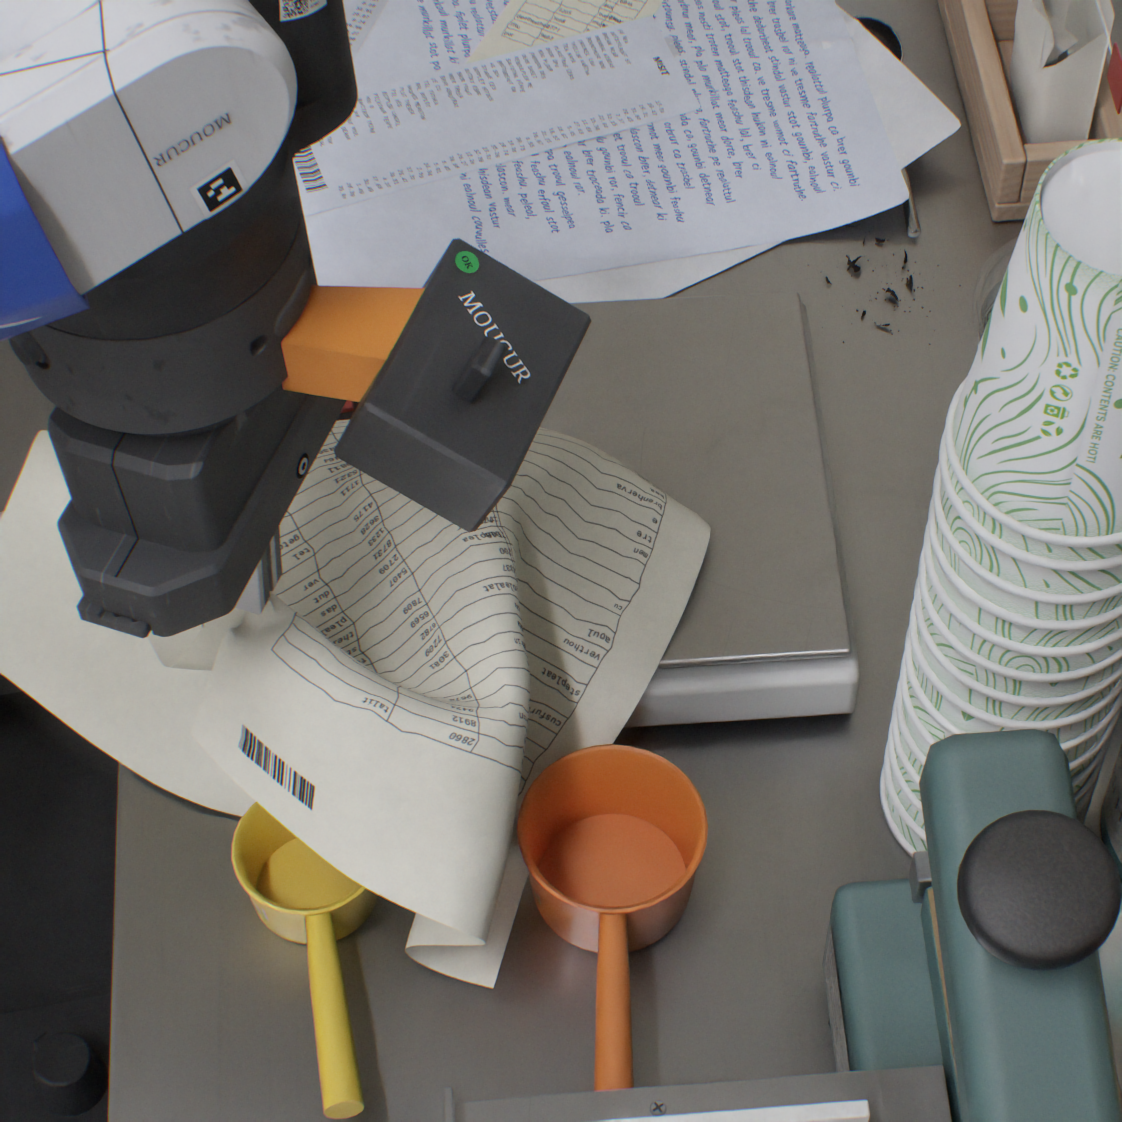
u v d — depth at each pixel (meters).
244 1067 0.938
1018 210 1.169
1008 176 1.150
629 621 0.988
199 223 0.692
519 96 1.202
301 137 0.722
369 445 0.728
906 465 1.099
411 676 0.920
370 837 0.883
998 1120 0.761
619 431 1.046
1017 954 0.750
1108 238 0.734
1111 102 1.164
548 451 0.984
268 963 0.961
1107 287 0.723
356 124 1.189
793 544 1.019
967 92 1.203
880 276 1.155
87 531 0.791
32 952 1.732
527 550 0.973
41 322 0.658
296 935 0.957
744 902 0.983
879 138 1.183
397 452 0.726
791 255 1.159
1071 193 0.743
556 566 0.984
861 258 1.160
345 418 1.062
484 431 0.726
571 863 0.986
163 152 0.639
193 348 0.717
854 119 1.192
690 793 0.959
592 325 1.075
